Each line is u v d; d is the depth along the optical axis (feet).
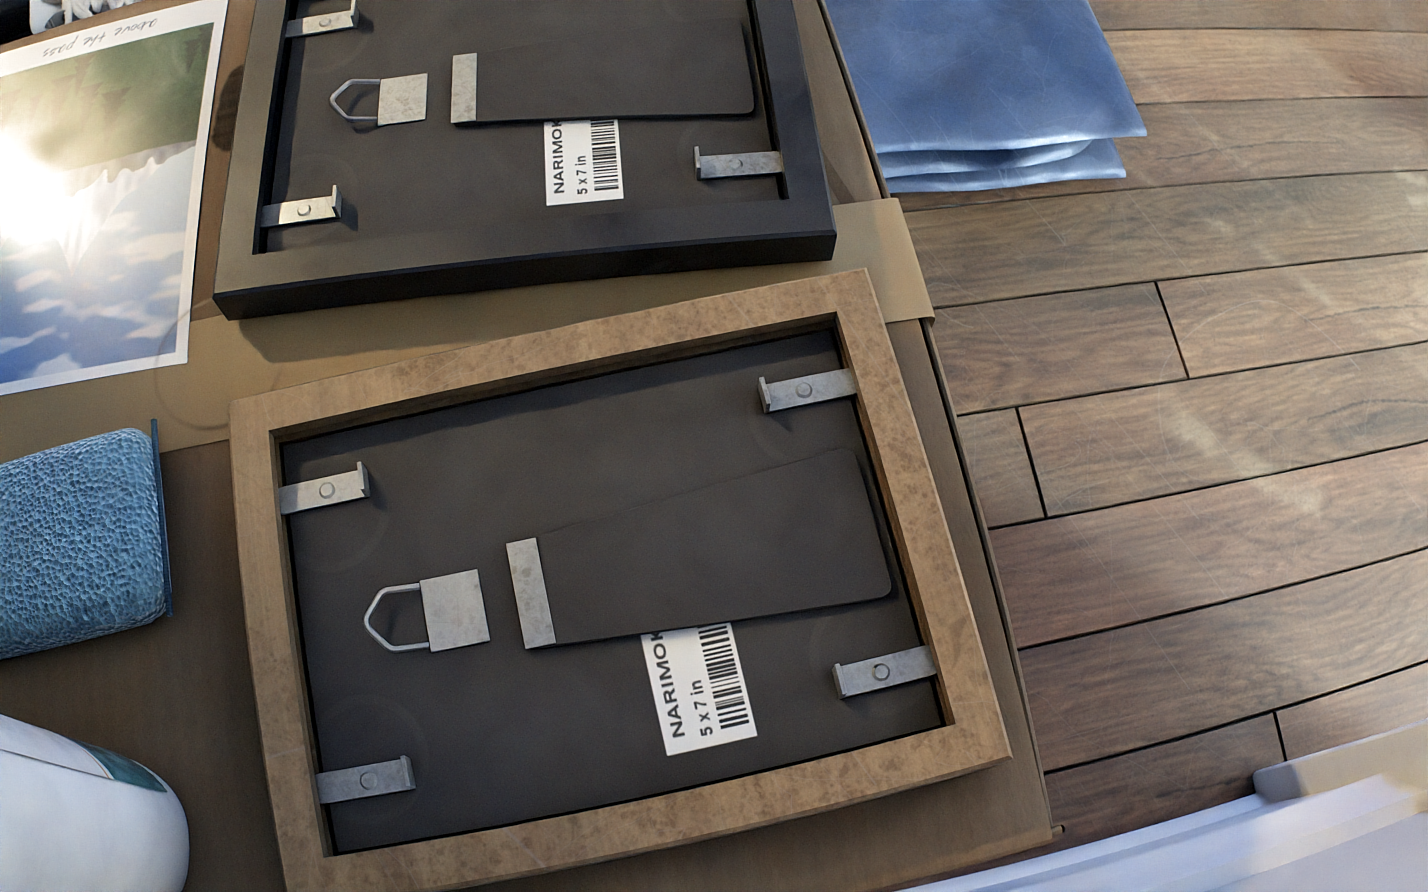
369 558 1.106
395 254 1.195
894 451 1.128
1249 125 2.936
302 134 1.288
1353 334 2.705
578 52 1.326
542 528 1.123
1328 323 2.713
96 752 0.925
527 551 1.103
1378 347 2.697
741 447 1.158
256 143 1.247
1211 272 2.753
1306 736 2.328
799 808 1.003
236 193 1.222
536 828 0.990
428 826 1.015
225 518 1.159
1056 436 2.574
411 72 1.323
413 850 0.978
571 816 0.995
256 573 1.065
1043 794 1.099
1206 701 2.358
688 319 1.174
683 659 1.080
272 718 1.015
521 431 1.158
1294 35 3.083
